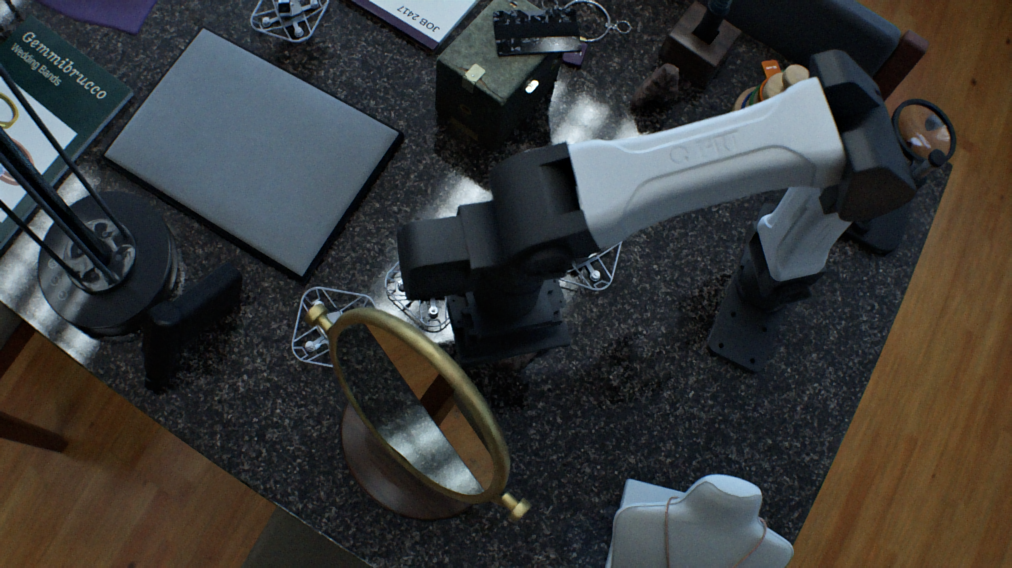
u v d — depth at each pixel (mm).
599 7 1092
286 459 894
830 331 990
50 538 1527
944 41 2062
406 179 998
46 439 1485
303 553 1123
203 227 960
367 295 954
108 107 980
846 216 630
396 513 877
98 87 987
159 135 971
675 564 745
